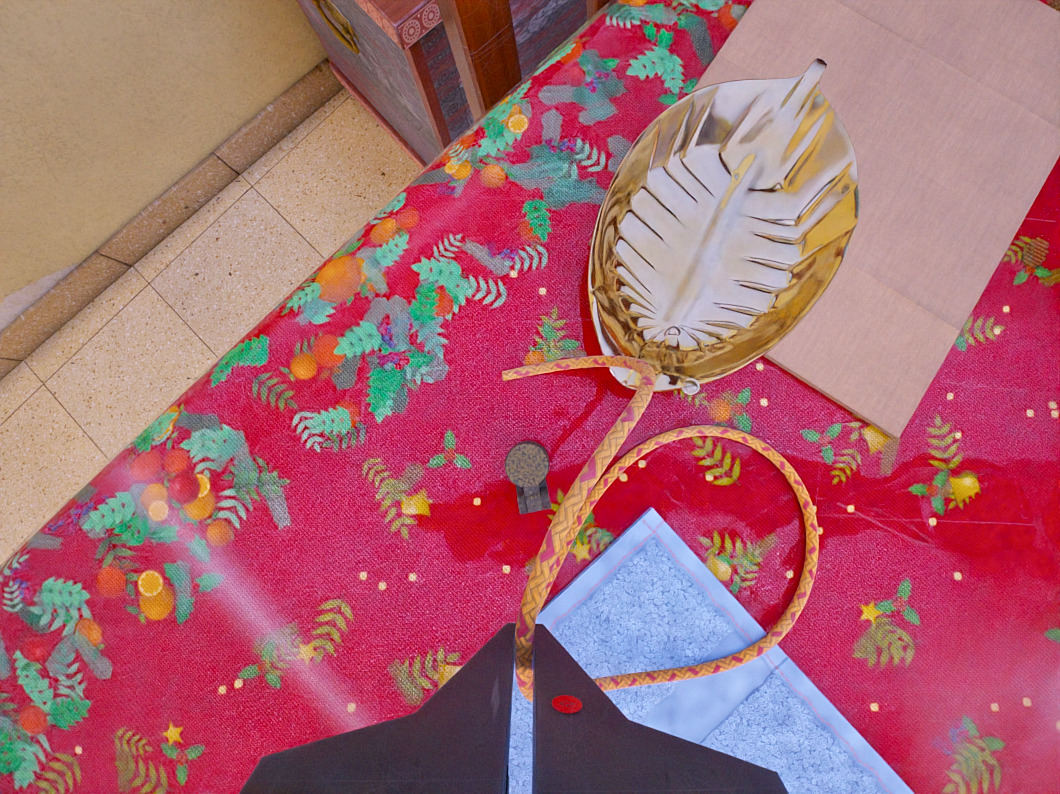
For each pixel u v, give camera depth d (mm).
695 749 71
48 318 966
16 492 967
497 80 296
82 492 198
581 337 208
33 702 194
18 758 191
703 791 63
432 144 768
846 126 212
